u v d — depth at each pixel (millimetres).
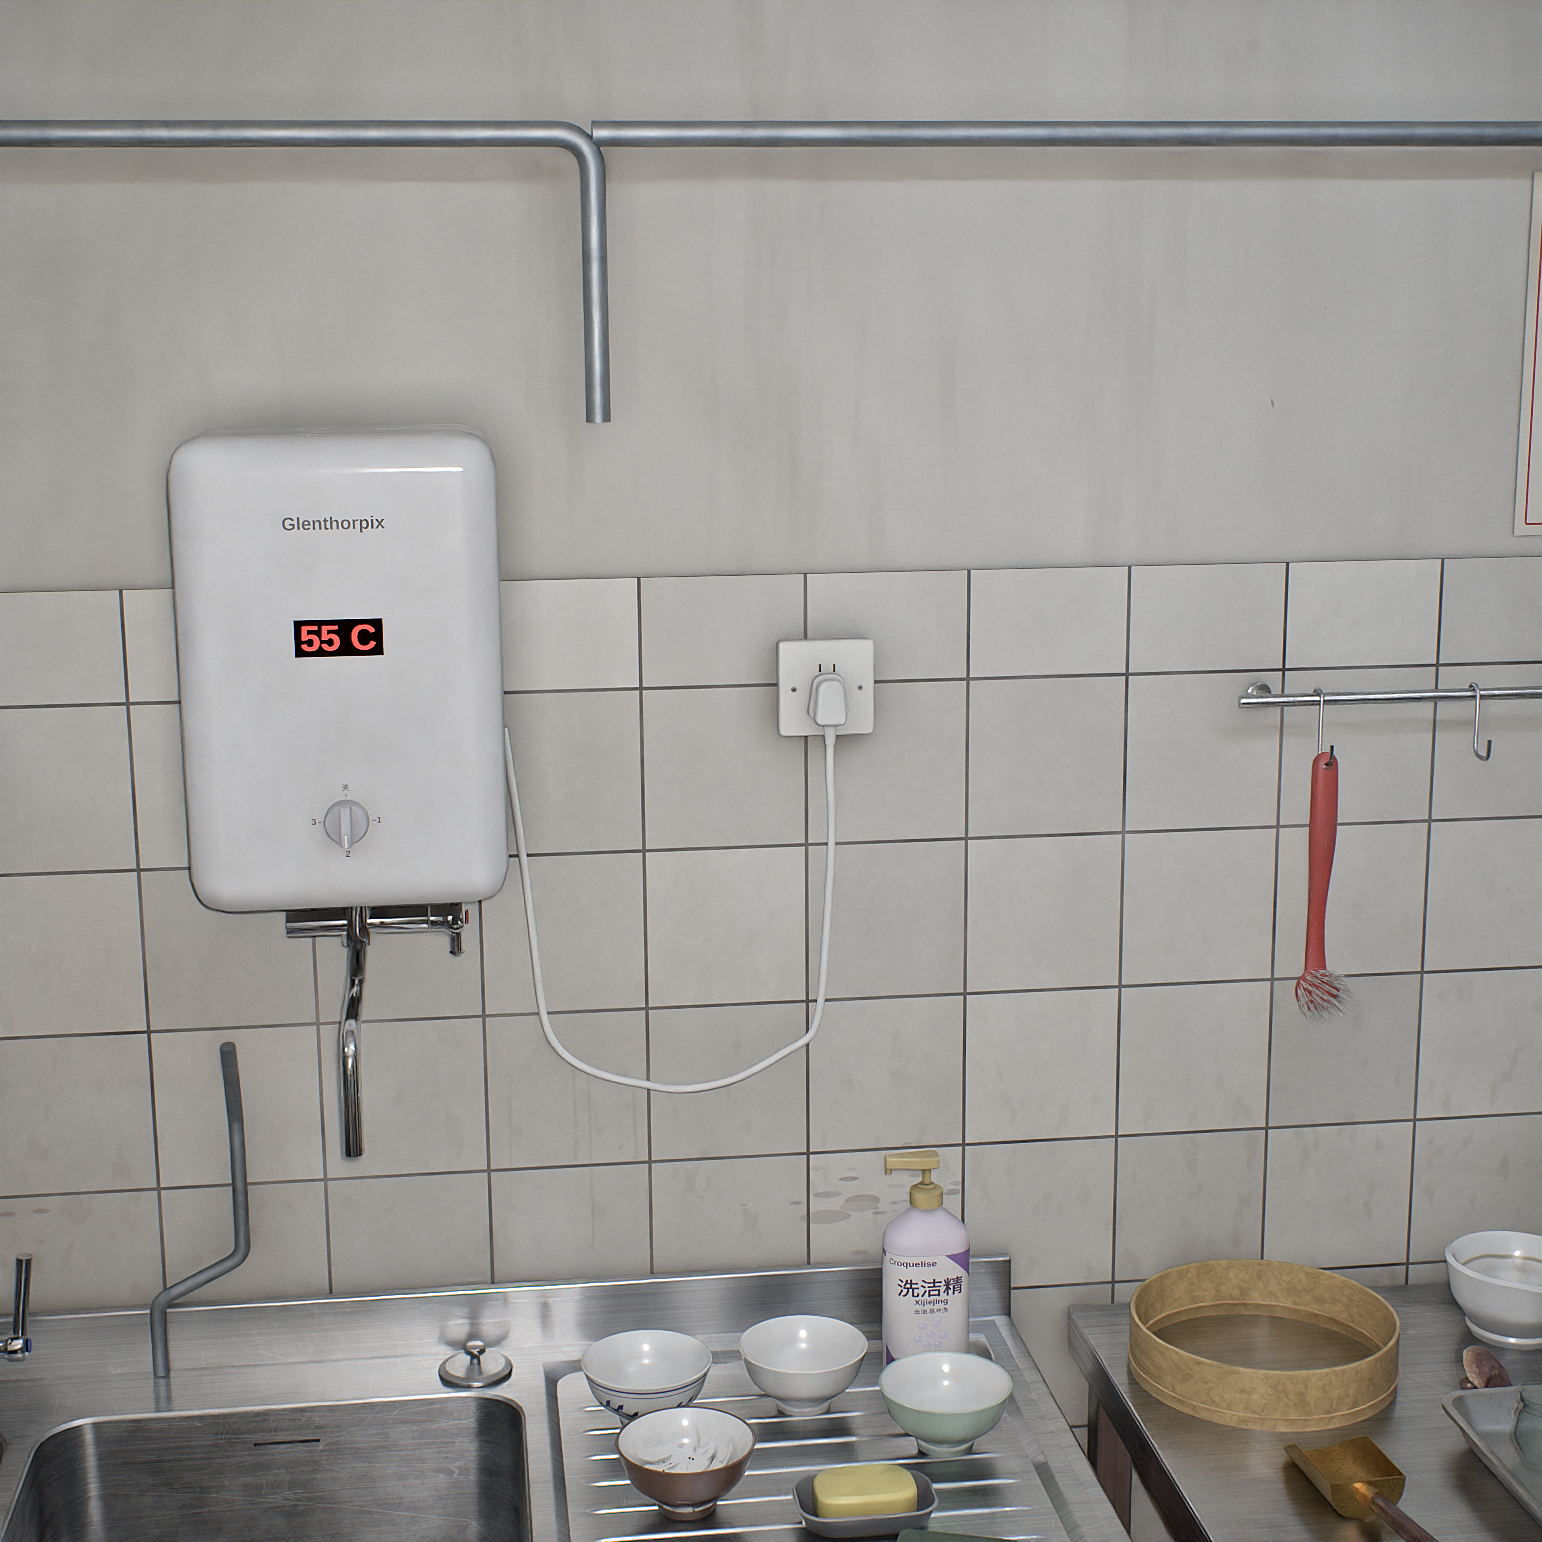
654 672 2068
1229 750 2152
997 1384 1989
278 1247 2128
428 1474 2077
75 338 1954
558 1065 2128
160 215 1944
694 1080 2148
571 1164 2149
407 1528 2082
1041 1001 2177
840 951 2141
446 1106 2122
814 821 2114
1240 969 2196
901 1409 1932
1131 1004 2189
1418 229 2084
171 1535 2055
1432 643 2156
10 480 1970
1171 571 2111
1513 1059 2251
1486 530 2148
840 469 2059
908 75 2000
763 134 1941
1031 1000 2175
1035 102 2018
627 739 2077
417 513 1827
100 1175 2093
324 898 1882
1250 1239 2253
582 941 2108
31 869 2031
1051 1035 2185
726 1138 2163
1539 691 2133
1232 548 2120
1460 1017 2235
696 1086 2087
